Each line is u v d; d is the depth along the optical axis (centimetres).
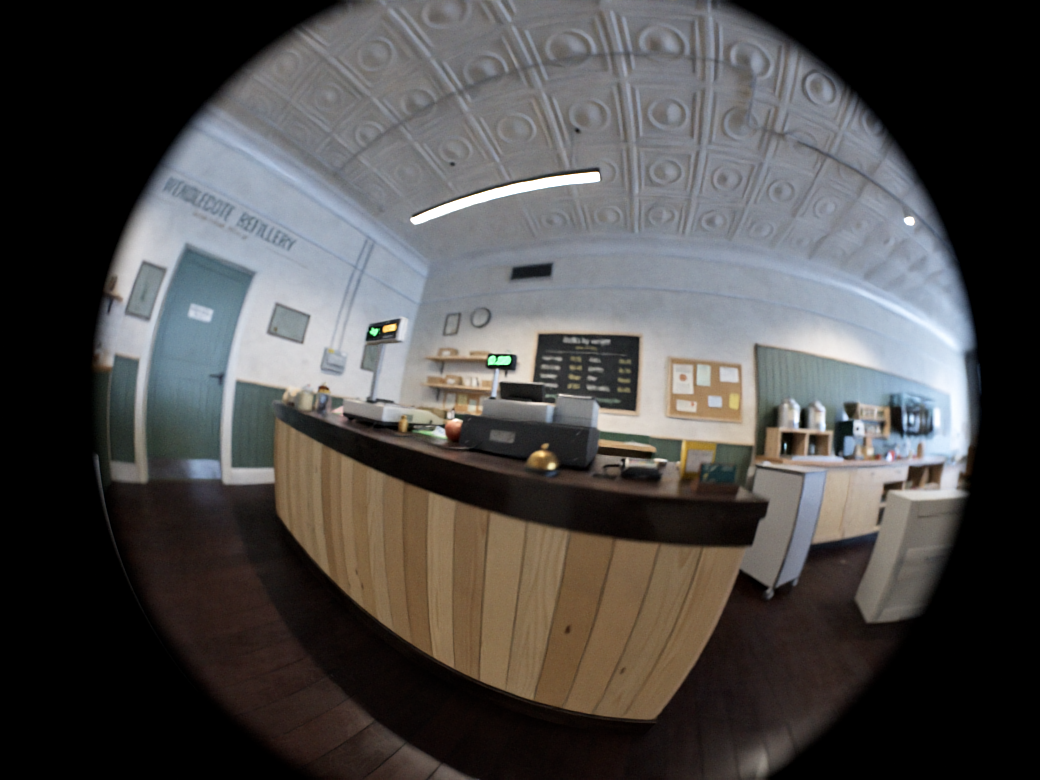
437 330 336.6
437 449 67.4
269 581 59.7
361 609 68.1
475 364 307.3
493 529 55.2
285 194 121.2
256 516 101.5
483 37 43.3
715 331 220.2
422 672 53.3
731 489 41.1
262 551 75.6
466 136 133.9
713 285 223.9
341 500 76.8
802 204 102.7
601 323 262.3
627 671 38.5
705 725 23.2
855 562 67.3
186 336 72.6
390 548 65.7
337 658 43.1
